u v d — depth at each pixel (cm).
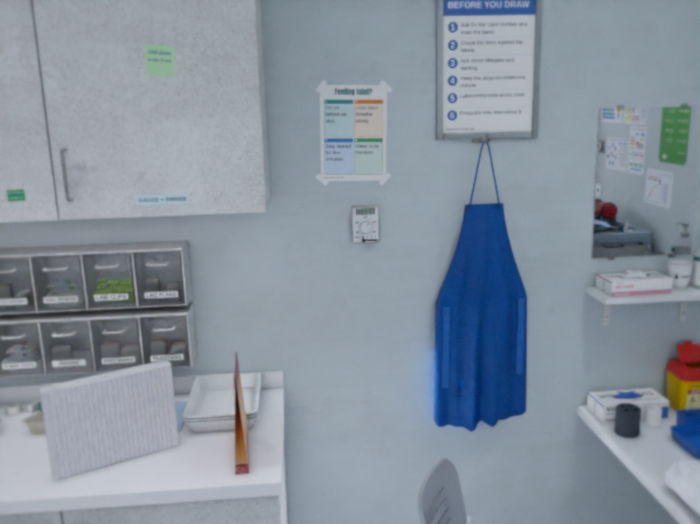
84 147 175.1
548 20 210.7
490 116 215.3
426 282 226.6
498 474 245.7
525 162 220.3
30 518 170.2
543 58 213.3
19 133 172.9
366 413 235.5
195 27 170.9
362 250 222.1
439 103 212.4
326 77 208.7
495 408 230.0
